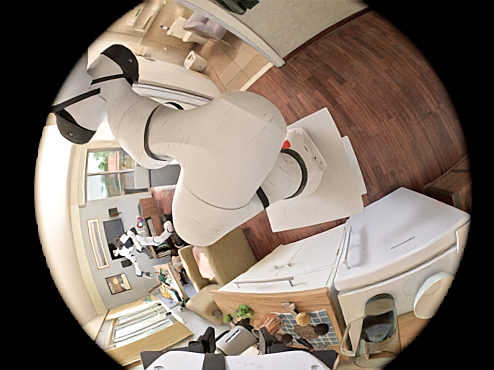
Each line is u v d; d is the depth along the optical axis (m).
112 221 2.531
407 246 0.244
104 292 1.629
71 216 1.662
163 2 0.777
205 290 1.352
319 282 0.447
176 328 0.931
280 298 0.448
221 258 1.181
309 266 0.631
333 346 0.311
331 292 0.375
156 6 0.764
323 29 0.737
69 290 0.776
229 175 0.153
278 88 1.237
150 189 3.863
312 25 0.696
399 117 0.654
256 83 1.373
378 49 0.557
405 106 0.593
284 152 0.357
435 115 0.421
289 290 0.495
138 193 3.519
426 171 0.573
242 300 0.577
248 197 0.193
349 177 0.385
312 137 0.439
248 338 0.503
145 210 3.043
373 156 0.855
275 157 0.171
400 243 0.282
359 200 0.372
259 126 0.134
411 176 0.669
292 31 0.765
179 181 0.188
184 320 1.159
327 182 0.429
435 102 0.385
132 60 0.139
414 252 0.206
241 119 0.129
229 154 0.141
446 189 0.336
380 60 0.593
